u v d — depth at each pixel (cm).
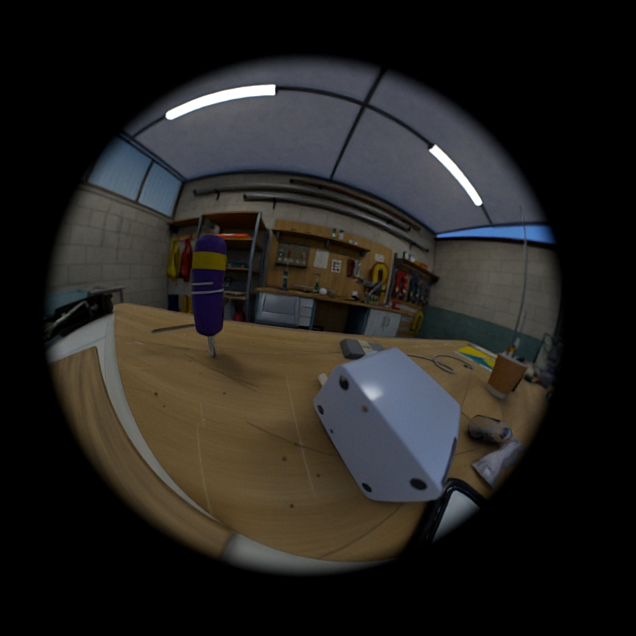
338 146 77.5
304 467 7.2
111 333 11.9
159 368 12.9
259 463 6.9
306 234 160.4
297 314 101.2
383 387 7.8
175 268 155.6
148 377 10.3
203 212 143.2
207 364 18.6
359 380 8.1
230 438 8.6
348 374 8.6
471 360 28.4
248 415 12.0
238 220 132.4
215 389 14.2
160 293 151.6
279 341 33.7
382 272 198.6
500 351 58.8
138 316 25.1
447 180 54.1
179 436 6.2
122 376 7.2
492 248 65.1
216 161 91.7
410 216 169.9
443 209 104.4
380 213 160.0
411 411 5.8
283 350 29.4
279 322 95.6
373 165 92.9
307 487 5.3
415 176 79.1
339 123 44.4
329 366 25.6
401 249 191.4
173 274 152.8
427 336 219.5
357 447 6.5
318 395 12.0
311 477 6.2
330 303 205.3
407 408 6.1
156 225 102.7
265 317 95.3
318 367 24.8
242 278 183.7
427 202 112.5
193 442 6.5
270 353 27.1
